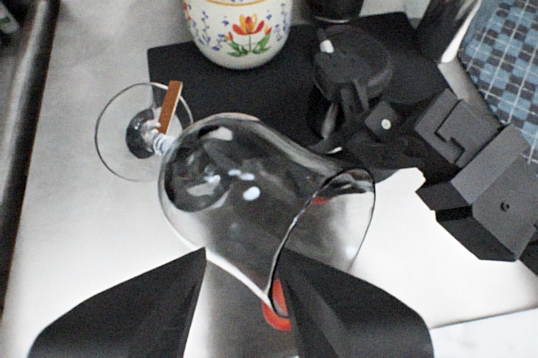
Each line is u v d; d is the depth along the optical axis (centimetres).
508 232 20.8
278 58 60.8
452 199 21.6
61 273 43.1
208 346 39.9
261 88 57.5
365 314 7.4
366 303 8.0
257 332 40.8
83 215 46.7
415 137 21.9
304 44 62.7
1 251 43.9
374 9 68.5
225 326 41.0
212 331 40.7
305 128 54.1
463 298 43.4
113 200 47.8
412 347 6.8
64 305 41.4
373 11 68.2
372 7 68.8
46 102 55.1
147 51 60.6
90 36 62.3
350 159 33.1
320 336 10.7
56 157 50.6
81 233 45.5
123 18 64.8
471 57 62.7
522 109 57.5
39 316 40.7
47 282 42.5
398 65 61.2
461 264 45.4
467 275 44.7
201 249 13.3
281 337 40.7
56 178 49.0
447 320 42.1
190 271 11.2
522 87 59.8
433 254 45.9
